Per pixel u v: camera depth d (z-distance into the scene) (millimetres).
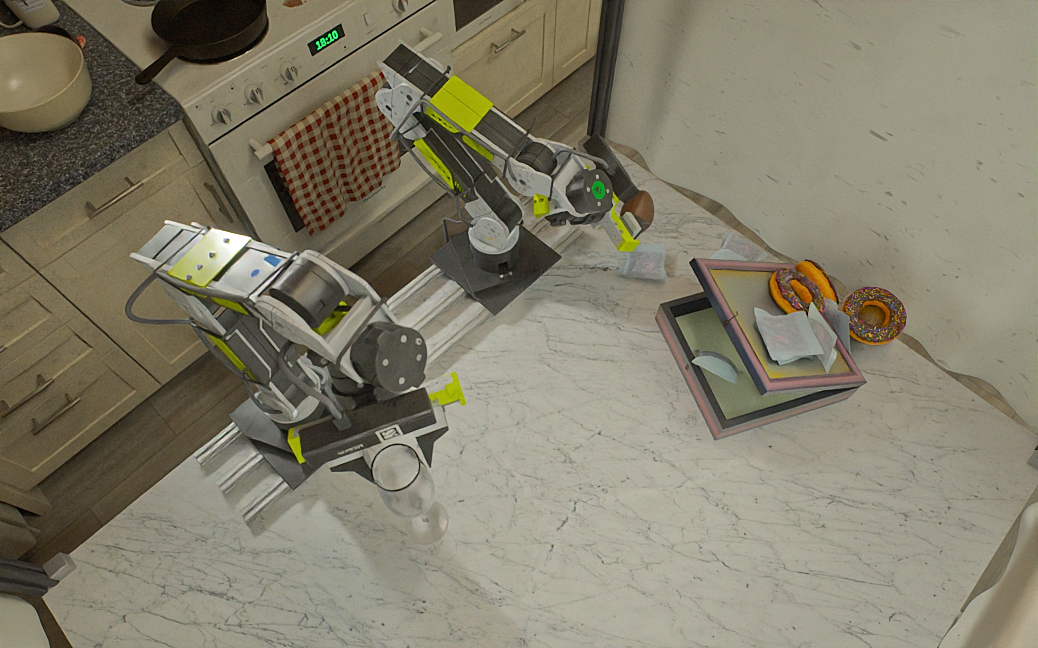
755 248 1312
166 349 1923
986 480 1097
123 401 1909
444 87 992
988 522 1064
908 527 1062
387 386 604
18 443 1721
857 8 917
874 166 1058
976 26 829
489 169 1125
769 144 1188
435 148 1062
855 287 1261
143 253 744
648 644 984
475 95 1003
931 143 976
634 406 1167
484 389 1185
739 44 1093
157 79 1466
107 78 1474
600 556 1045
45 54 1417
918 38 880
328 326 651
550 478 1106
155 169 1540
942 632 986
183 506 1089
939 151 975
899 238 1116
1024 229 947
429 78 994
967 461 1114
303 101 1647
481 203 1119
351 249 2167
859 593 1015
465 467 1116
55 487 1948
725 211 2427
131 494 1937
